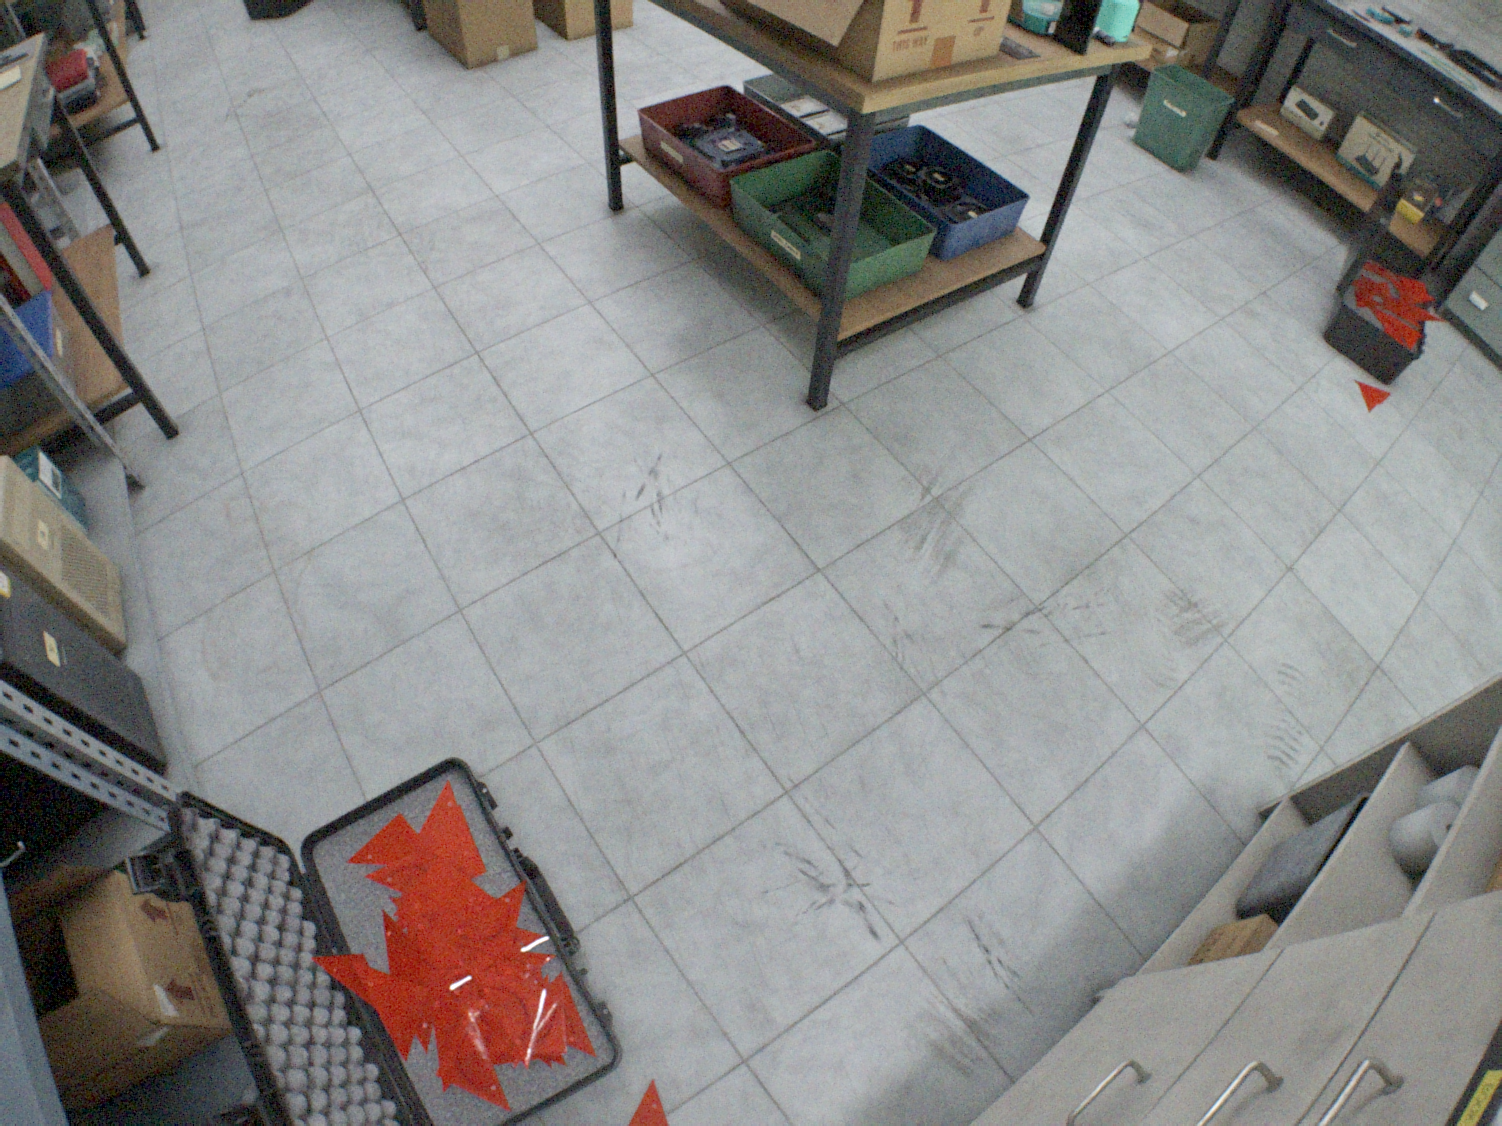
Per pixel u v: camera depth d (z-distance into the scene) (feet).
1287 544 5.236
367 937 3.153
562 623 4.531
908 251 5.109
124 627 3.790
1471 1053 1.077
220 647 4.251
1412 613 5.004
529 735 4.166
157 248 6.298
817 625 4.641
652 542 4.860
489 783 4.007
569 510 4.942
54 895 2.408
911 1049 3.452
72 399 3.968
